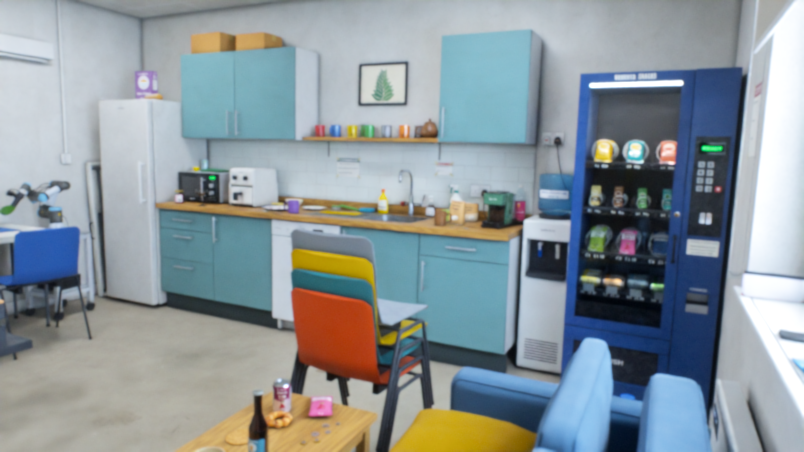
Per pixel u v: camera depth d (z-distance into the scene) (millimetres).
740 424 1571
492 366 3446
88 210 4886
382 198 4158
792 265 2031
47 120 4502
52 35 4484
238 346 3789
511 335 3495
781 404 1402
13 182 4305
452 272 3445
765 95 2055
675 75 2713
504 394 1889
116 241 4698
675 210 2775
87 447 2469
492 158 3841
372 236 3673
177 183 4706
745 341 2017
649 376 2924
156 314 4462
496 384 1916
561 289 3356
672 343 2846
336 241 2055
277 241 4014
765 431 1558
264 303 4148
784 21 1966
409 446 1569
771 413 1504
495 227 3449
